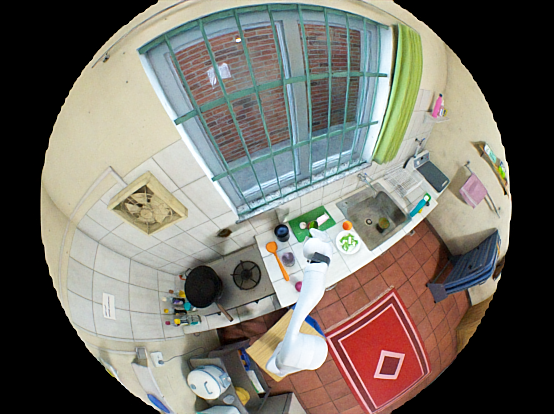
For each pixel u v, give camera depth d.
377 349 0.959
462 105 0.482
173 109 0.437
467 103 0.394
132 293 0.658
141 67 0.217
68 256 0.258
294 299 0.865
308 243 0.481
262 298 0.986
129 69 0.195
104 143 0.305
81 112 0.154
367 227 1.219
